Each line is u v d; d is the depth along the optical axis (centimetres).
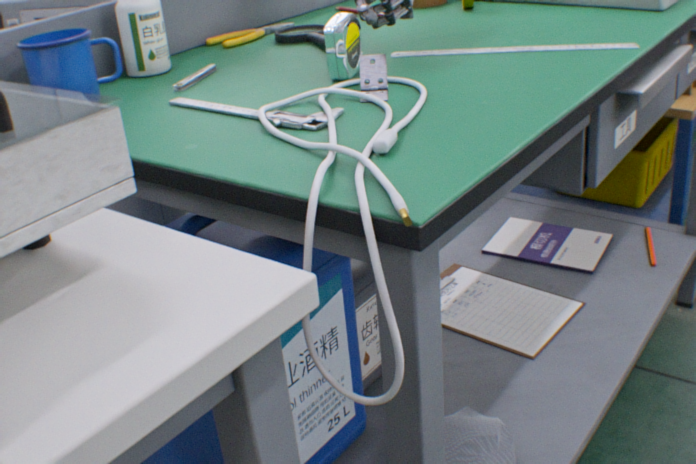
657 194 209.1
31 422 35.5
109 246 53.1
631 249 165.8
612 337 136.5
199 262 49.7
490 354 135.7
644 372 156.5
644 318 140.9
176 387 38.8
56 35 91.2
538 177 94.3
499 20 114.6
